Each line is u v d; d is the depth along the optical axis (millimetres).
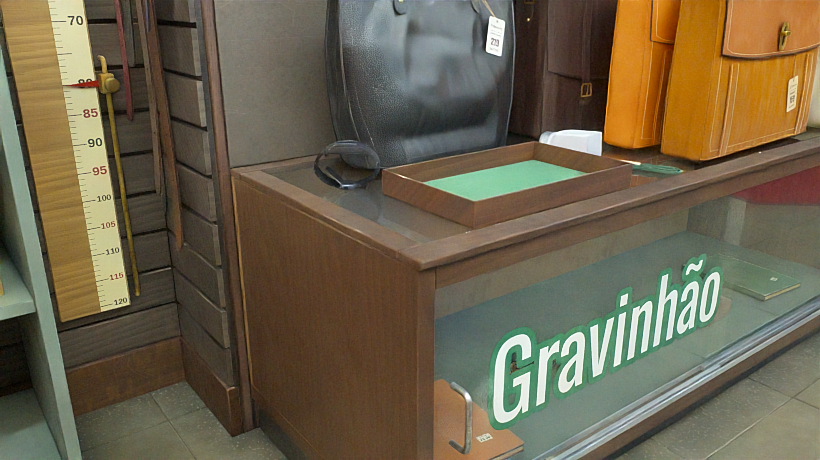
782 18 1104
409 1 1018
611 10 1256
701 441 1200
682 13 1042
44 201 1137
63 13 1082
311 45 1101
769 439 1204
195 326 1269
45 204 1139
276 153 1113
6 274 967
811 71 1231
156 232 1285
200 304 1216
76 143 1143
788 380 1385
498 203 807
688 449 1179
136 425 1251
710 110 1043
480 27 1097
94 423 1257
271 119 1092
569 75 1230
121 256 1238
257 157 1095
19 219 843
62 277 1186
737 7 1002
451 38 1062
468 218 797
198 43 995
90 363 1267
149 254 1281
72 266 1191
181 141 1118
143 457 1165
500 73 1118
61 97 1112
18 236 882
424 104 1032
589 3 1215
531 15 1220
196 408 1301
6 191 889
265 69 1064
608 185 929
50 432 1088
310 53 1103
